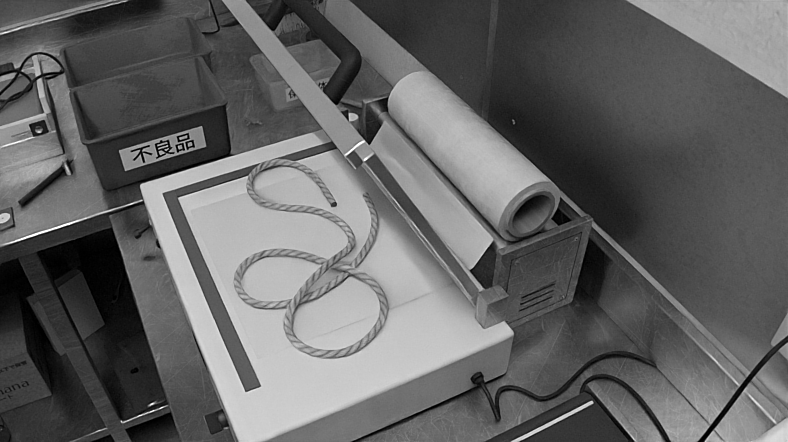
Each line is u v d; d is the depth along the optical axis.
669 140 0.828
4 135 1.273
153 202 1.099
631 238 0.956
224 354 0.875
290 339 0.879
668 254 0.894
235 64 1.601
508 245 0.899
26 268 1.250
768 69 0.663
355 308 0.927
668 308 0.902
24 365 1.592
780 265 0.725
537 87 1.047
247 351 0.878
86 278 1.996
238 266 0.974
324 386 0.838
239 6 0.920
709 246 0.820
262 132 1.392
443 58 1.286
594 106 0.939
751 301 0.781
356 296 0.943
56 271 2.019
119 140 1.205
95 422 1.635
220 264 0.992
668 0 0.755
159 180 1.140
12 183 1.291
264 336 0.894
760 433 0.792
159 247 1.152
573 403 0.811
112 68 1.586
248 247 1.016
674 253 0.883
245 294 0.935
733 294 0.805
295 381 0.844
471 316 0.915
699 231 0.829
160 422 1.863
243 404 0.819
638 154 0.889
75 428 1.621
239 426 0.797
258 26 0.870
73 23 1.636
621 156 0.921
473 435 0.883
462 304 0.930
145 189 1.124
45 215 1.218
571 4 0.911
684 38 0.752
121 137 1.203
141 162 1.255
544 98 1.040
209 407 0.920
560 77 0.987
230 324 0.906
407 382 0.847
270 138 1.376
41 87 1.305
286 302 0.923
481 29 1.135
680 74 0.776
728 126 0.736
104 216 1.227
